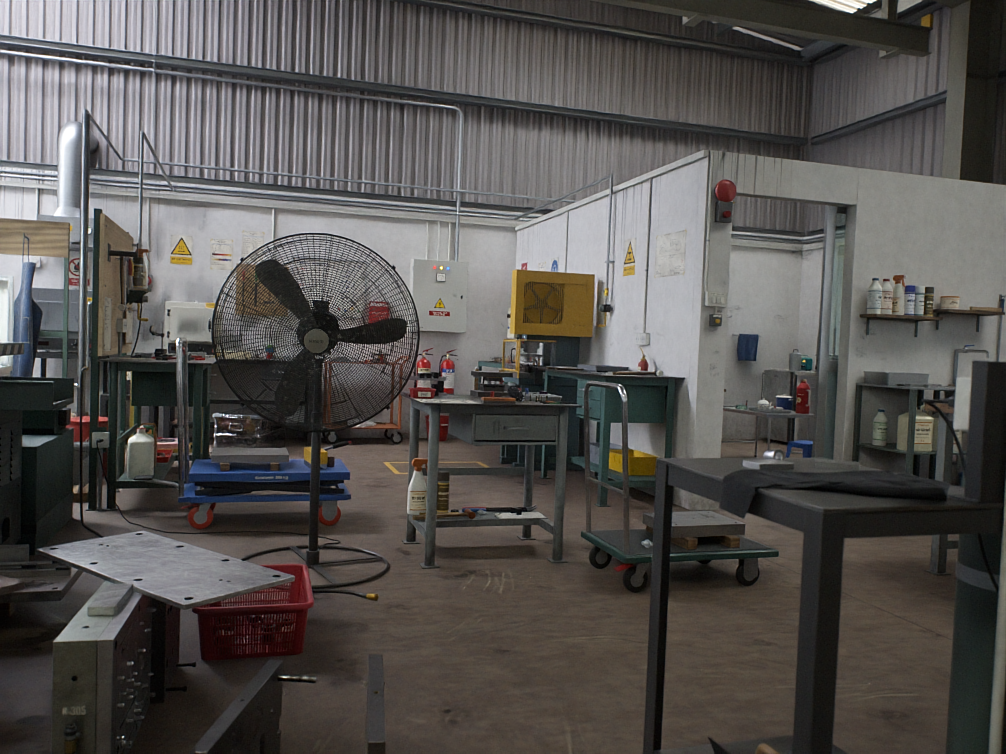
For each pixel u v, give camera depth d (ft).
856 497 4.160
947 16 26.481
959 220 18.843
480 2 28.675
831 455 18.647
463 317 27.945
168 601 6.602
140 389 17.148
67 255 19.758
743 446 29.550
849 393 18.201
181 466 13.749
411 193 28.371
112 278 15.808
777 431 30.897
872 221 18.154
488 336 28.875
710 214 16.911
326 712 7.272
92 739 5.816
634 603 10.739
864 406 18.334
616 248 21.032
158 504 15.784
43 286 24.771
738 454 27.135
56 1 24.911
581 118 29.925
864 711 7.714
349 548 12.885
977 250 19.035
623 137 30.518
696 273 17.214
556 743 6.863
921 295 18.210
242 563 7.707
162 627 7.304
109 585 6.806
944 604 11.217
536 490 18.896
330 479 14.352
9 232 19.380
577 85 29.935
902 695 8.116
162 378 17.261
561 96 29.703
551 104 29.658
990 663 4.919
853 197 17.979
